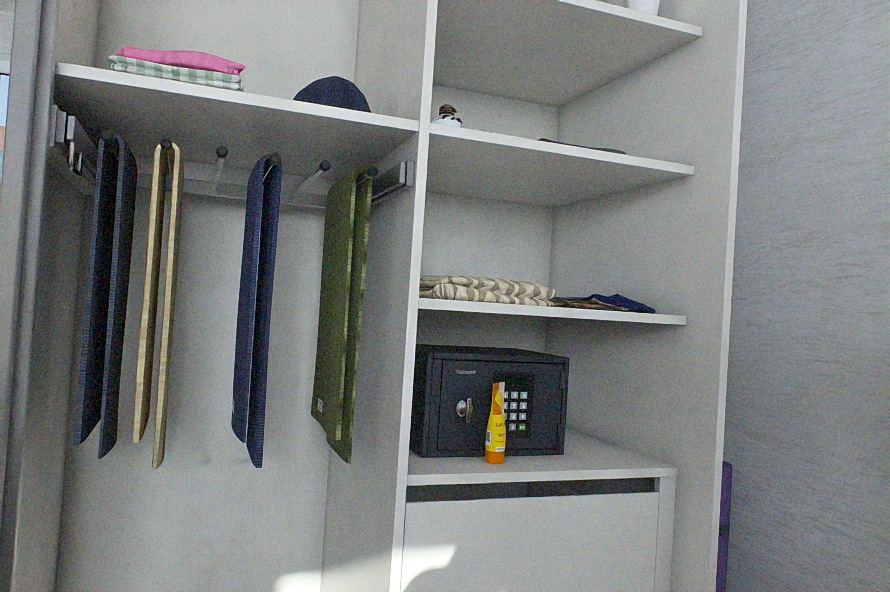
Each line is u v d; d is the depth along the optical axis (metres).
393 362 1.201
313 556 1.656
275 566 1.624
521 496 1.764
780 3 1.497
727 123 1.280
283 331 1.630
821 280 1.353
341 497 1.511
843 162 1.324
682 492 1.327
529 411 1.359
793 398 1.396
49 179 1.120
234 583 1.591
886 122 1.246
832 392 1.313
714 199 1.299
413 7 1.234
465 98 1.794
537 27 1.371
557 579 1.251
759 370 1.484
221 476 1.581
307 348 1.650
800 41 1.440
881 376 1.223
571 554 1.261
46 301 1.165
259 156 1.445
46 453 1.259
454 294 1.274
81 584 1.479
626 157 1.300
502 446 1.276
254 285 1.144
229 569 1.587
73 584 1.474
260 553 1.612
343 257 1.241
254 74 1.605
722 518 1.411
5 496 0.900
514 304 1.217
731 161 1.264
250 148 1.372
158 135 1.308
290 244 1.635
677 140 1.411
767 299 1.476
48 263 1.159
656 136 1.478
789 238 1.432
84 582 1.482
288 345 1.634
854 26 1.321
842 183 1.323
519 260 1.851
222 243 1.581
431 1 1.156
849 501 1.264
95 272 1.072
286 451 1.633
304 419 1.648
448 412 1.303
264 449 1.615
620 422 1.530
